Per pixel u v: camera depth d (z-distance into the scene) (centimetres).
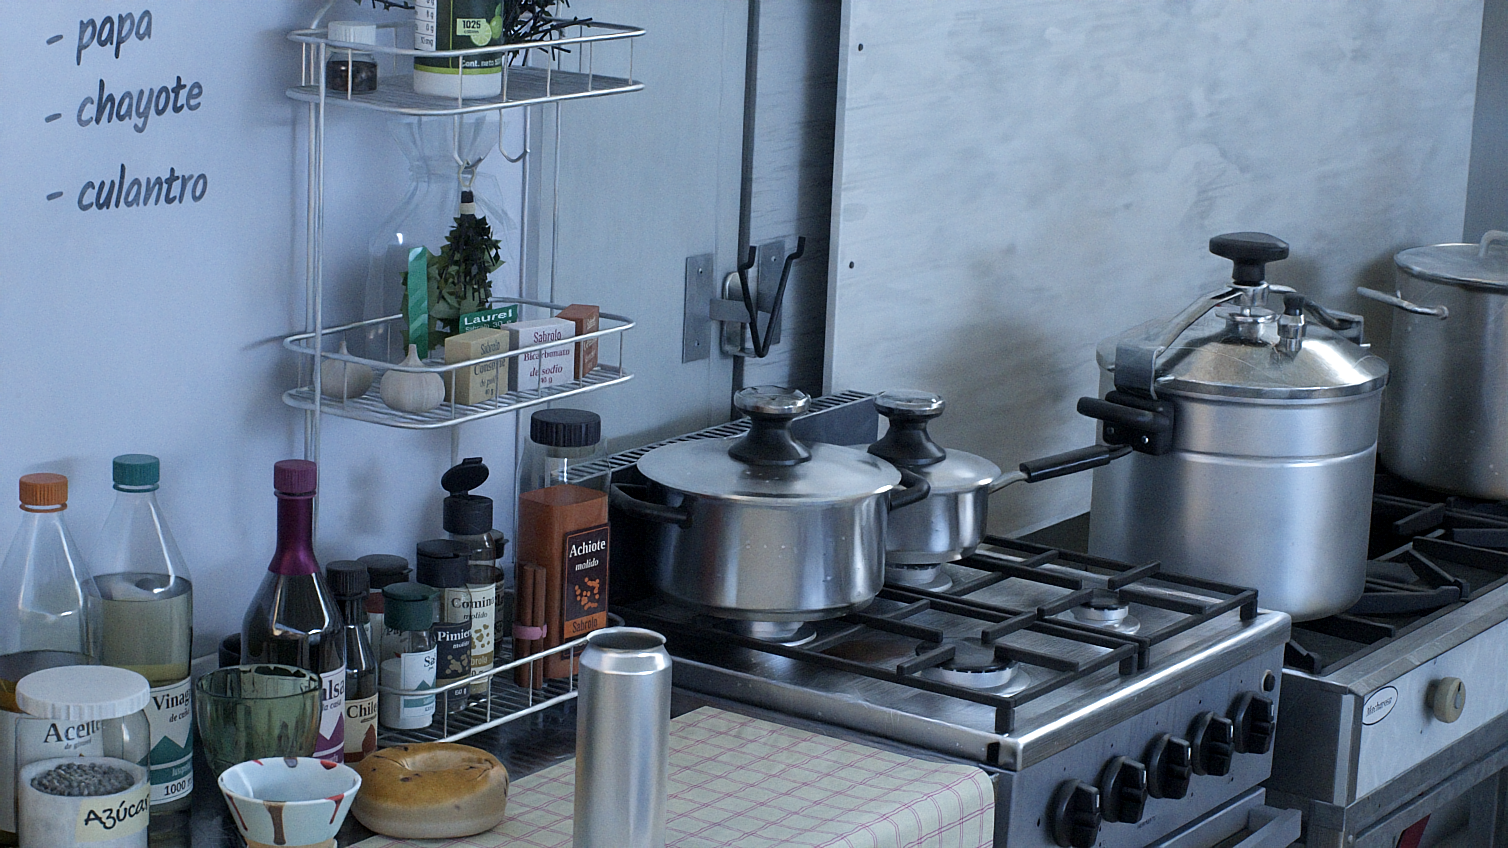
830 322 327.8
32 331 237.6
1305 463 321.8
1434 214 449.7
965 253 346.5
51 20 234.3
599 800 235.3
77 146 238.3
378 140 265.6
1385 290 440.0
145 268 246.1
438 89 249.2
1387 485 391.8
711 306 319.4
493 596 266.2
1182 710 288.7
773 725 272.5
